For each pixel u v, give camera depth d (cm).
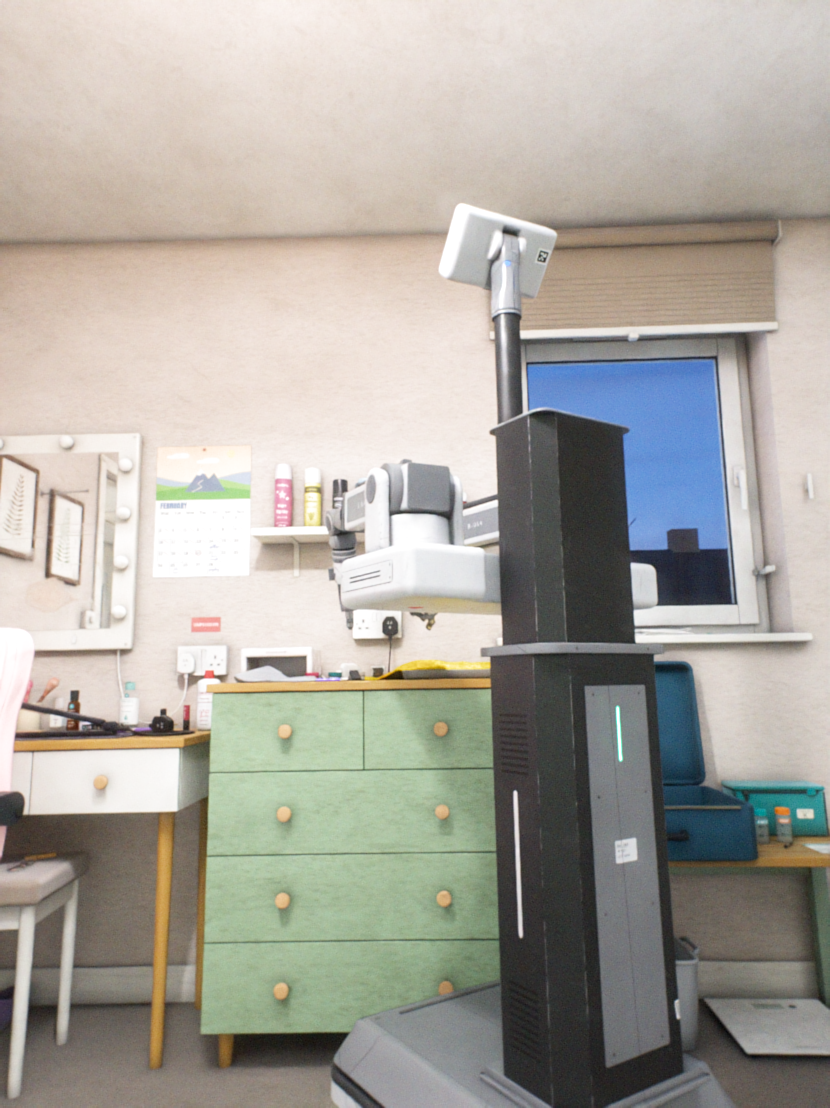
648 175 231.8
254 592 241.5
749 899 223.4
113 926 227.0
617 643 130.3
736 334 267.3
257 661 229.9
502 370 152.3
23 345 256.7
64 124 207.7
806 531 239.7
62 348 256.2
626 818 122.2
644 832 123.9
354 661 237.2
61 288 259.6
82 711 237.1
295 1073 180.8
